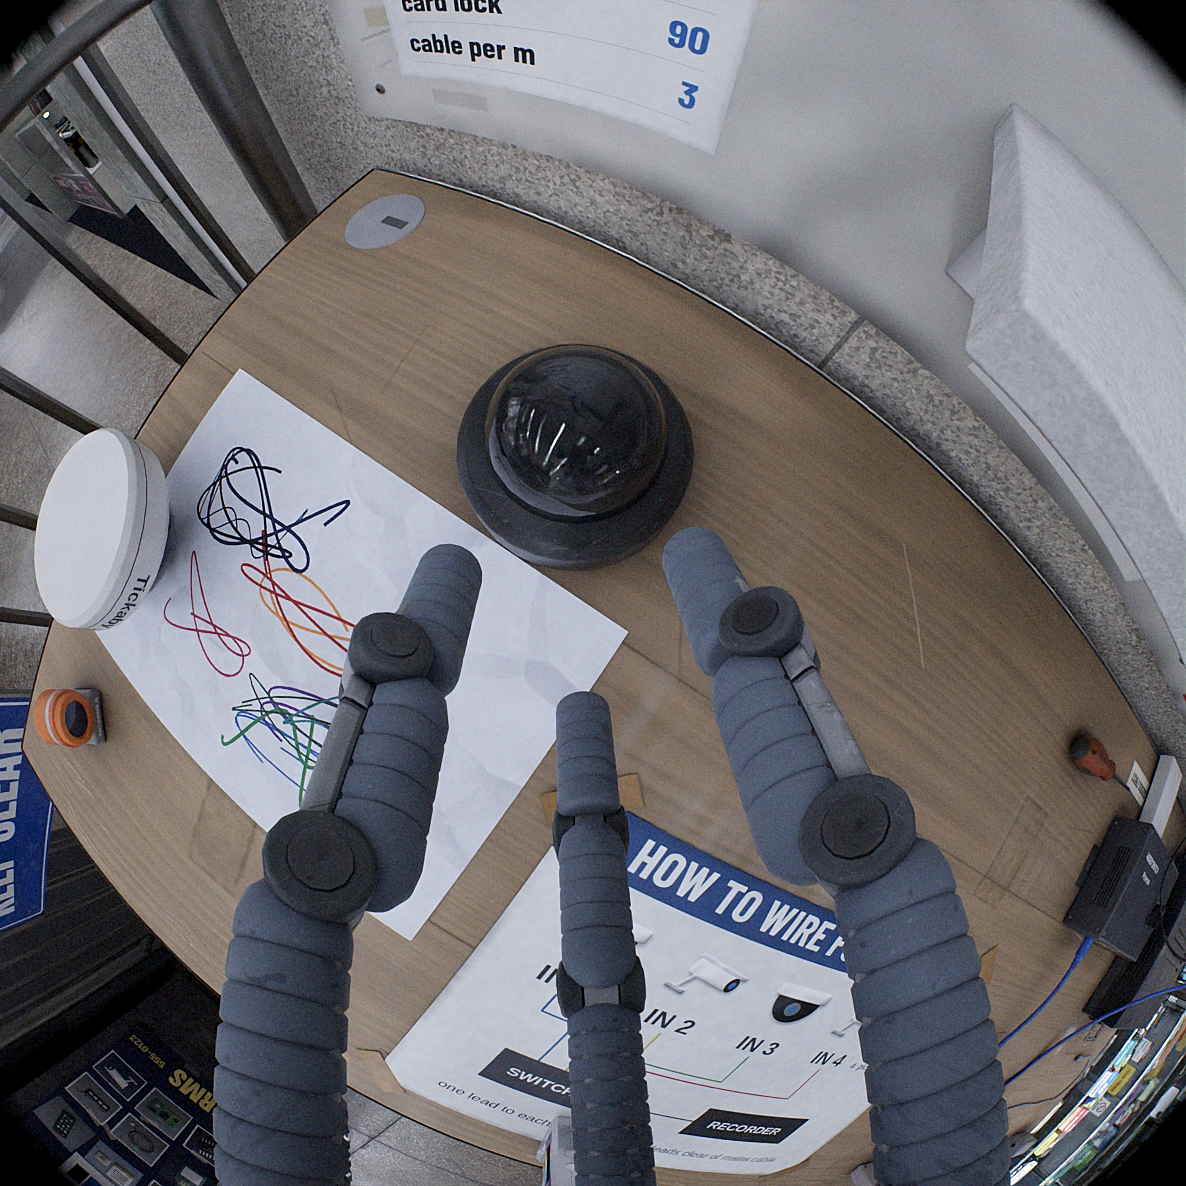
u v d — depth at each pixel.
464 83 0.182
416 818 0.065
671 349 0.272
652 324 0.274
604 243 0.304
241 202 0.466
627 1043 0.075
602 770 0.126
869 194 0.147
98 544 0.170
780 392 0.272
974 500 0.291
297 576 0.250
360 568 0.251
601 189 0.254
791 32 0.090
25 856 0.308
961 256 0.139
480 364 0.267
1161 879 0.184
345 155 0.309
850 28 0.075
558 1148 0.175
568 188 0.265
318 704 0.242
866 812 0.051
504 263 0.277
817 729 0.068
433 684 0.094
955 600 0.261
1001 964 0.230
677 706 0.249
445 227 0.280
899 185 0.132
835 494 0.266
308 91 0.226
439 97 0.199
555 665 0.249
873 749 0.249
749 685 0.078
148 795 0.229
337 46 0.172
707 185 0.196
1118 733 0.255
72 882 0.736
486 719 0.245
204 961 0.215
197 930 0.219
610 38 0.128
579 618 0.252
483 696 0.246
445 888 0.233
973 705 0.254
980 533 0.267
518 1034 0.222
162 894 0.220
